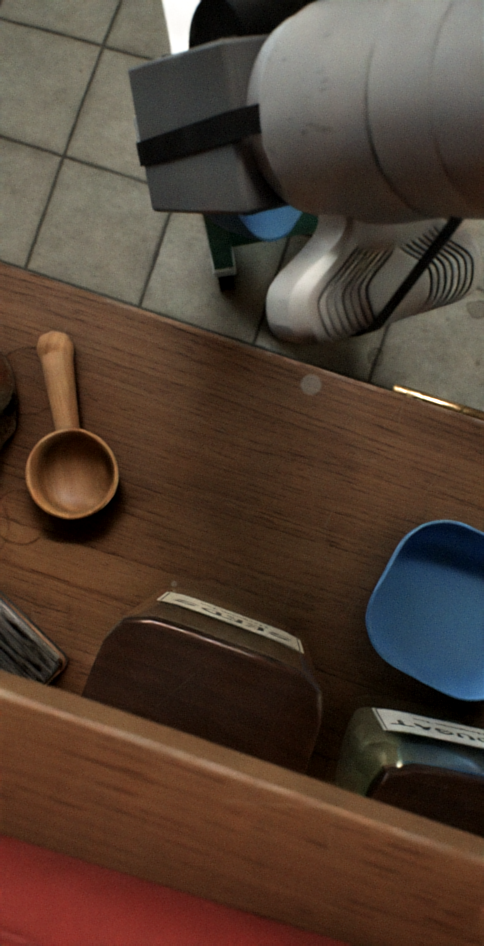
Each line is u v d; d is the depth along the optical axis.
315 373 0.556
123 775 0.216
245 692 0.395
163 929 0.192
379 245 0.291
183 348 0.560
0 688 0.219
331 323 0.290
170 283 1.367
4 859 0.202
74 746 0.217
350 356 1.354
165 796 0.216
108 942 0.180
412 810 0.391
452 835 0.223
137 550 0.559
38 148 1.380
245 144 0.289
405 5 0.224
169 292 1.367
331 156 0.254
